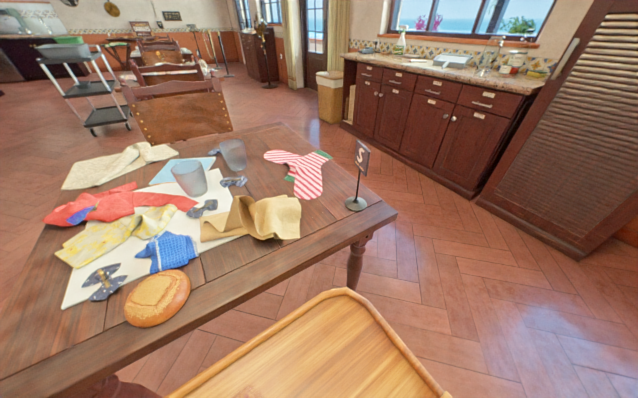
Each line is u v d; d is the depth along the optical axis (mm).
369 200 704
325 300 434
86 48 2595
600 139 1139
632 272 1331
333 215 650
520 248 1469
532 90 1281
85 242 556
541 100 1275
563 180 1317
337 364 354
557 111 1237
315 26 3987
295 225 611
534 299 1200
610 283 1275
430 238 1534
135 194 702
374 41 2707
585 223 1295
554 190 1367
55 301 450
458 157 1803
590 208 1255
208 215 642
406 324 1100
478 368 962
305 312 416
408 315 1134
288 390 329
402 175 2155
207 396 323
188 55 3739
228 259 530
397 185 2025
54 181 2060
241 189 748
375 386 332
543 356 997
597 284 1270
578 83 1146
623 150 1089
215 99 1255
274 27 4805
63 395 349
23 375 356
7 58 4979
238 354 355
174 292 435
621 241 1518
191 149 977
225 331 1073
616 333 1071
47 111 3618
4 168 2237
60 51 2328
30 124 3170
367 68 2307
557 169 1322
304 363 355
